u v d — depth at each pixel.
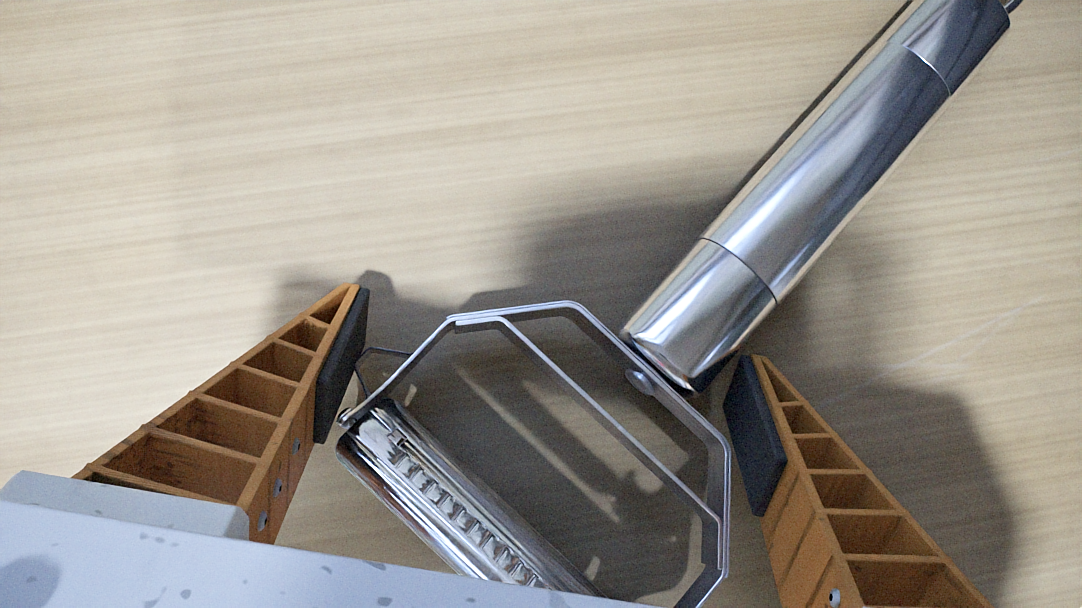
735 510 0.167
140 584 0.069
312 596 0.071
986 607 0.107
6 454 0.160
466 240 0.171
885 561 0.112
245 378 0.126
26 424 0.161
